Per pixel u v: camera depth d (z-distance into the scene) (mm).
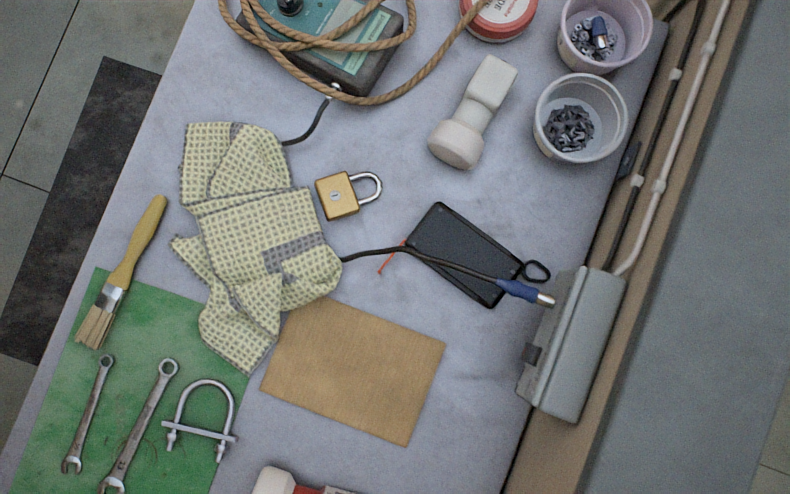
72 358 791
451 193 809
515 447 784
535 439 744
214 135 799
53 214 1589
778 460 1546
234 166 777
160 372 780
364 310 797
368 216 807
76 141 1604
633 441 550
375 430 782
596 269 633
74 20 1631
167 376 780
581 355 625
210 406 786
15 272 1581
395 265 802
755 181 568
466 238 789
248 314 762
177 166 812
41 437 783
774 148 570
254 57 823
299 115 817
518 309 798
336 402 784
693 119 635
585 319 628
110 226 806
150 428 784
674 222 580
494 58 769
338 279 773
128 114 1609
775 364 555
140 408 786
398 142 814
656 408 552
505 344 794
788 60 577
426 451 784
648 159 713
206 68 822
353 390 786
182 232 805
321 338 791
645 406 552
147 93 1614
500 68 766
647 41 761
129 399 787
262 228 766
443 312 797
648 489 547
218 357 791
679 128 640
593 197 809
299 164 812
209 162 799
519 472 757
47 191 1603
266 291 749
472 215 807
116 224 806
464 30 826
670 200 613
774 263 562
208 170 799
